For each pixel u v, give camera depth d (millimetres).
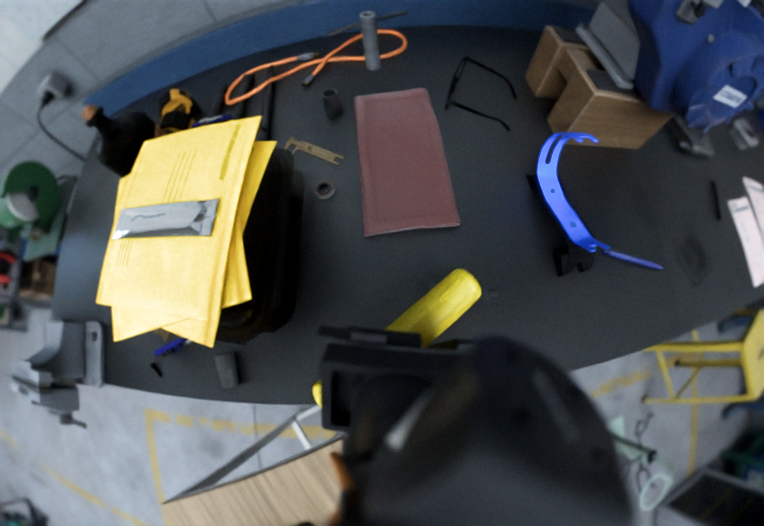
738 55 83
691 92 157
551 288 333
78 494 1081
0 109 352
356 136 425
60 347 317
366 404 145
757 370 367
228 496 336
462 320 338
